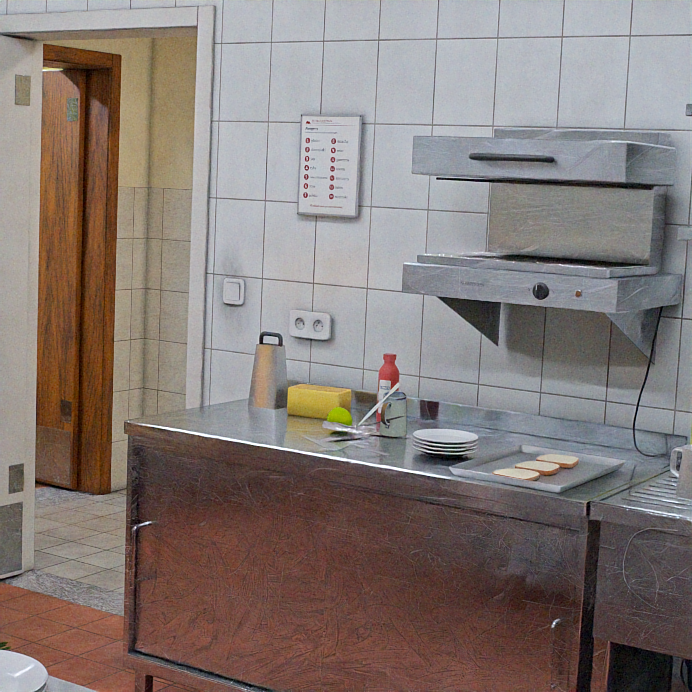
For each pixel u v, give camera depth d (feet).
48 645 14.881
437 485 10.856
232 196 14.625
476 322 12.549
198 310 14.941
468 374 13.239
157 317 22.225
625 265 11.323
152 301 22.257
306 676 11.899
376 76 13.538
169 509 12.606
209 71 14.605
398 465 11.161
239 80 14.455
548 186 12.231
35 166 16.997
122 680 13.961
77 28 15.590
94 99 21.291
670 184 11.500
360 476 11.252
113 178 21.351
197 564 12.474
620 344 12.366
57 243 21.773
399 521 11.169
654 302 11.415
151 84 21.915
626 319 11.455
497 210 12.525
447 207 13.221
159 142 21.917
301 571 11.839
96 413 21.785
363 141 13.679
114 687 13.760
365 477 11.228
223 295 14.758
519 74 12.698
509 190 12.443
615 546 10.139
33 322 17.248
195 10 14.644
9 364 16.787
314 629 11.812
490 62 12.849
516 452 11.839
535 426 12.759
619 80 12.173
